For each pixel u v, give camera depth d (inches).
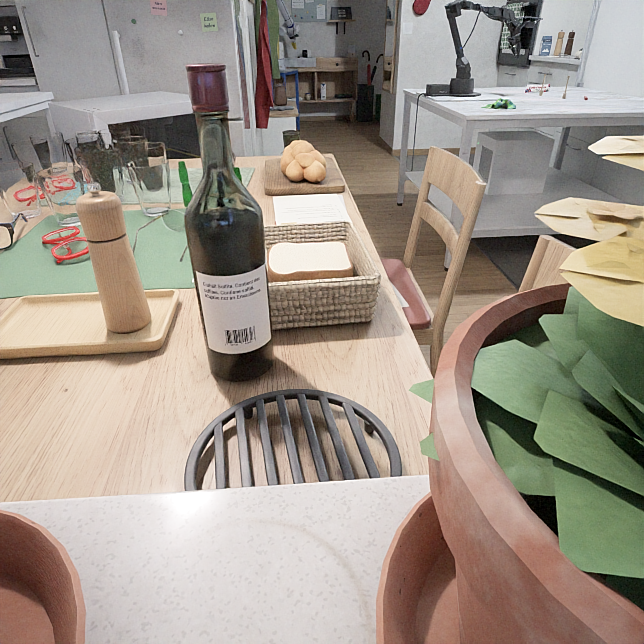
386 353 21.38
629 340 3.84
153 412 18.24
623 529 2.41
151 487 15.20
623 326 3.88
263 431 16.35
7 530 6.09
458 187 44.22
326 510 7.19
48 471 15.80
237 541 6.76
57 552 5.68
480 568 2.79
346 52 243.82
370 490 7.49
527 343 4.43
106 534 6.88
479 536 2.73
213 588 6.19
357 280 21.91
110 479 15.49
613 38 105.42
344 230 28.59
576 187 112.67
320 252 25.63
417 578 5.87
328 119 260.22
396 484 7.59
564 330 3.79
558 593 2.22
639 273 2.15
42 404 18.71
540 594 2.31
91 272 29.12
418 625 5.54
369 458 15.25
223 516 7.12
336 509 7.20
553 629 2.31
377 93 255.40
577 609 2.16
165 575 6.34
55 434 17.28
